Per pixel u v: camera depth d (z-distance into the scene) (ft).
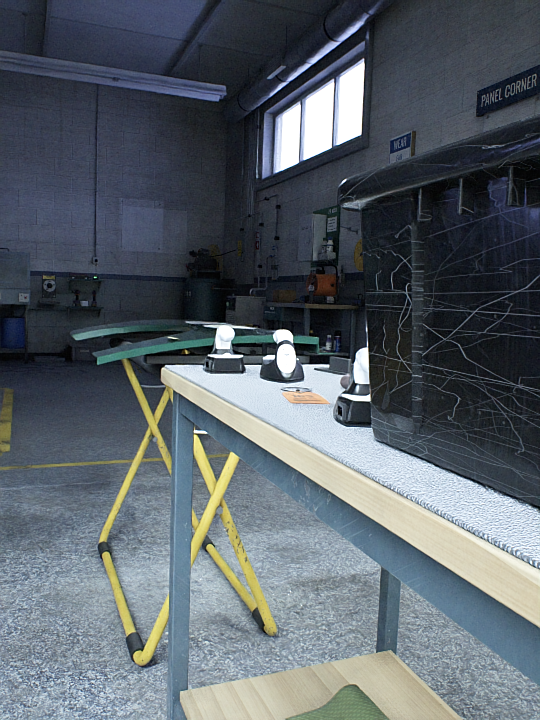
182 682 3.431
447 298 1.344
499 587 0.991
